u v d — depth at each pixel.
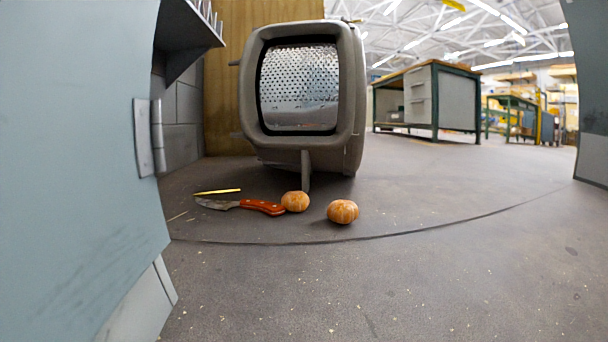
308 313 0.181
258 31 0.503
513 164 0.848
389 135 2.907
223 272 0.242
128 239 0.106
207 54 1.039
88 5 0.051
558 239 0.180
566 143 4.091
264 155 0.610
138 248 0.115
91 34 0.063
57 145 0.054
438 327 0.136
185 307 0.171
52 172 0.051
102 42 0.074
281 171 0.803
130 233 0.110
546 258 0.157
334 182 0.652
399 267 0.244
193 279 0.220
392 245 0.299
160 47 0.596
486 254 0.226
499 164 0.858
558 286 0.098
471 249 0.249
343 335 0.150
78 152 0.069
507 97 2.395
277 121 0.541
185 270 0.234
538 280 0.130
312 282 0.230
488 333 0.103
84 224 0.069
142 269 0.114
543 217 0.268
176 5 0.361
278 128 0.552
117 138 0.103
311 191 0.572
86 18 0.054
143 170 0.131
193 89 0.971
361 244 0.310
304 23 0.490
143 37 0.114
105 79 0.085
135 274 0.105
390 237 0.323
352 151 0.525
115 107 0.098
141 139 0.128
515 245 0.221
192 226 0.359
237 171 0.806
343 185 0.620
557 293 0.090
